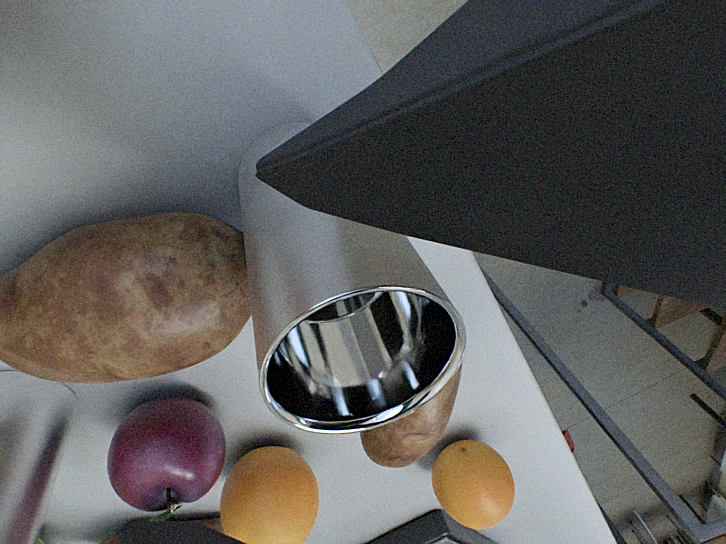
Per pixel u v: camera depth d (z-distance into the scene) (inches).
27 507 6.37
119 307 5.03
